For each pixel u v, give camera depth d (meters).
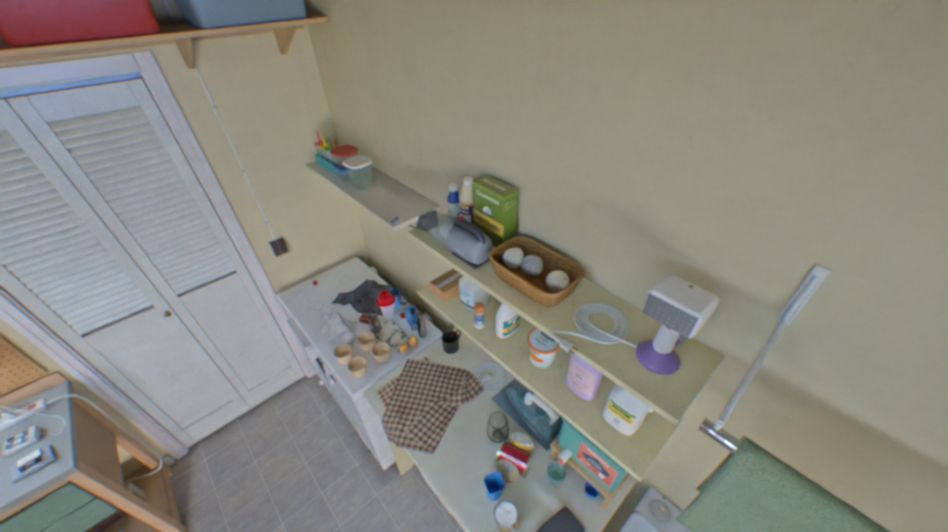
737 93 0.664
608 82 0.823
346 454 2.336
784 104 0.624
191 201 1.785
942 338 0.613
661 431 1.078
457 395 1.594
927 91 0.511
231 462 2.318
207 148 1.708
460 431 1.504
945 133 0.516
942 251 0.568
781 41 0.593
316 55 1.813
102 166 1.517
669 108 0.756
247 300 2.203
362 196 1.663
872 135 0.567
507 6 0.923
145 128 1.554
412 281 2.226
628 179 0.892
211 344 2.171
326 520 2.064
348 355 1.811
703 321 0.710
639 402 0.991
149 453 2.140
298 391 2.689
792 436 0.882
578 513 1.274
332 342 1.923
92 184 1.520
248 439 2.427
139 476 2.135
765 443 0.944
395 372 1.727
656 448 1.041
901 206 0.578
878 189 0.588
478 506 1.297
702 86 0.698
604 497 1.309
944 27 0.479
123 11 1.167
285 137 1.908
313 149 2.031
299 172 2.037
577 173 0.993
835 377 0.756
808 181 0.646
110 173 1.543
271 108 1.806
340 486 2.195
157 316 1.909
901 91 0.528
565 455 1.276
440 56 1.179
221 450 2.377
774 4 0.580
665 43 0.710
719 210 0.773
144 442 2.158
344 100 1.810
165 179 1.681
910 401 0.683
